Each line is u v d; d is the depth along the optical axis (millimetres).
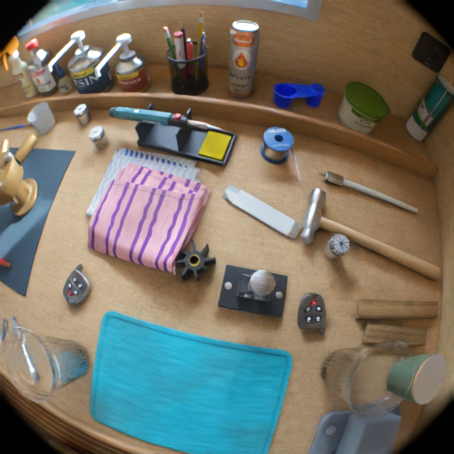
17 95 540
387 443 207
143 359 323
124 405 293
